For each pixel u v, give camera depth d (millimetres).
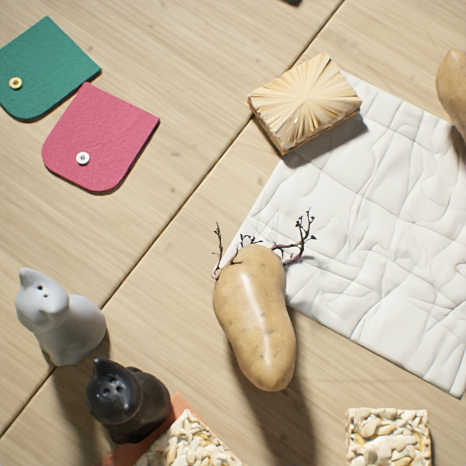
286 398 507
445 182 565
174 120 576
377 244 546
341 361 517
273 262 495
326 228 549
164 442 477
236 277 479
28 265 533
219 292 479
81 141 563
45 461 488
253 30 606
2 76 579
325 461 494
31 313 417
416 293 535
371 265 541
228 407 504
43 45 590
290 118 559
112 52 594
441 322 528
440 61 602
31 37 592
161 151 566
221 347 518
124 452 491
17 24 600
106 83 584
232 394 507
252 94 566
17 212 546
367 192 560
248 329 459
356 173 565
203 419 501
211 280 534
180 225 547
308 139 567
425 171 568
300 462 494
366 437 485
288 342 457
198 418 500
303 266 539
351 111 566
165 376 510
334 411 506
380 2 619
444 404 510
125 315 523
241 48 600
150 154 565
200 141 570
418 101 589
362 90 589
